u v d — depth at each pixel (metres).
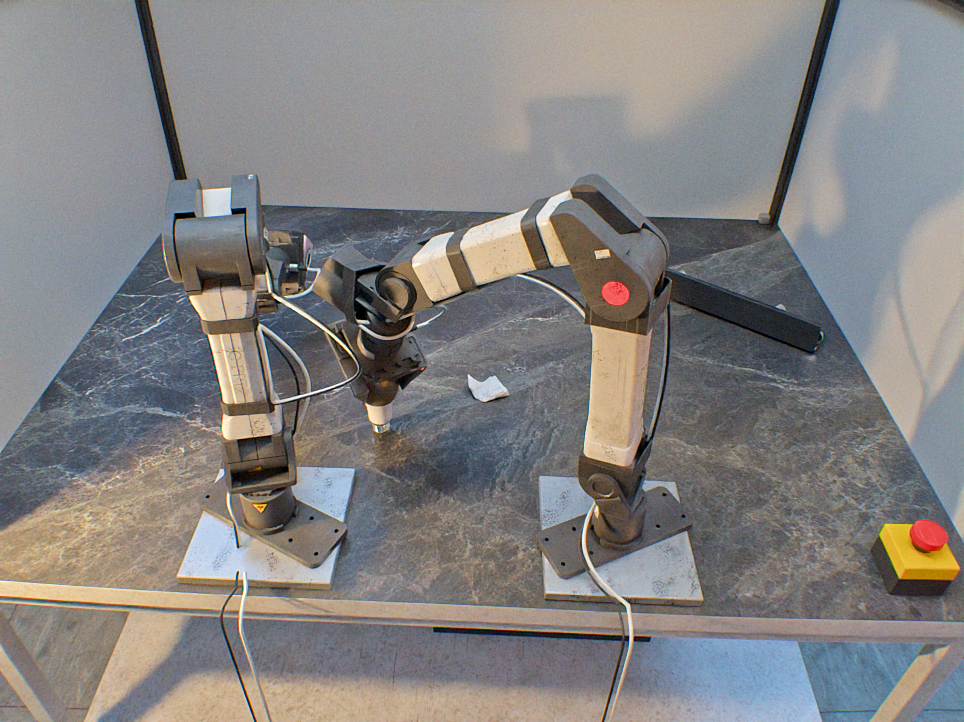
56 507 0.987
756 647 1.423
